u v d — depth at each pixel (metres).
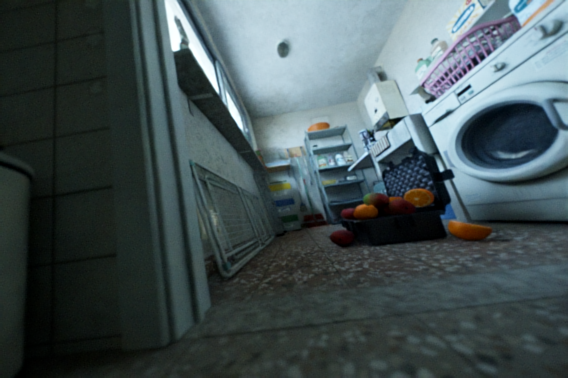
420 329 0.212
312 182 2.731
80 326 0.271
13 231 0.219
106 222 0.300
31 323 0.277
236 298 0.381
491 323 0.205
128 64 0.342
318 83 2.415
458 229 0.574
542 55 0.559
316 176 2.711
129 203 0.288
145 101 0.337
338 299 0.311
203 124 0.902
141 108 0.323
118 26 0.362
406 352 0.182
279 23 1.613
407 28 1.645
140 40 0.366
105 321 0.270
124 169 0.301
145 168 0.298
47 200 0.315
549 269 0.311
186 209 0.340
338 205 2.639
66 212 0.308
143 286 0.262
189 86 0.745
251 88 2.335
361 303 0.287
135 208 0.286
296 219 2.328
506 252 0.426
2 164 0.216
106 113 0.341
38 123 0.348
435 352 0.177
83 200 0.310
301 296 0.344
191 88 0.756
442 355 0.173
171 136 0.369
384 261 0.490
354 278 0.399
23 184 0.244
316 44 1.861
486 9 0.923
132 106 0.323
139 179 0.295
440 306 0.249
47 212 0.311
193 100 0.827
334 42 1.867
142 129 0.314
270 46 1.813
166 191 0.315
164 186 0.313
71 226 0.303
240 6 1.448
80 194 0.313
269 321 0.273
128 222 0.283
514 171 0.668
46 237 0.302
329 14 1.598
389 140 1.338
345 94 2.722
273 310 0.305
